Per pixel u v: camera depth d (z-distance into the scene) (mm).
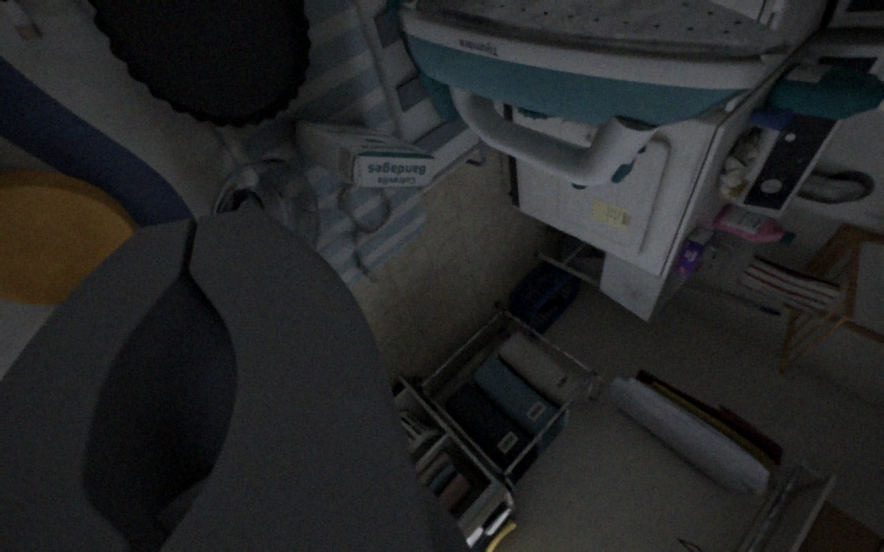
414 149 279
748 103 1049
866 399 2053
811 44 1162
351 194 363
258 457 55
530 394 2158
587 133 1317
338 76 299
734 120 1032
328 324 70
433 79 356
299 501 52
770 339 2266
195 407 87
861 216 1547
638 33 205
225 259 83
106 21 203
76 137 218
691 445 1893
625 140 265
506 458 1965
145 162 245
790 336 1850
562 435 2309
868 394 2025
